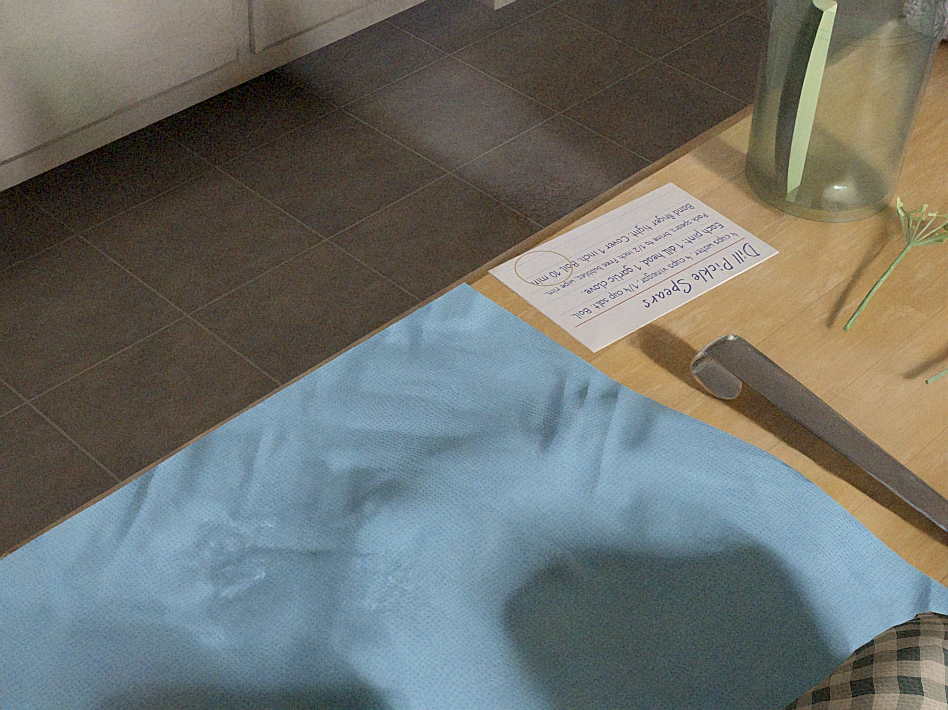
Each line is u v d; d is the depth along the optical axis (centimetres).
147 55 201.7
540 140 224.9
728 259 78.0
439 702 55.1
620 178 218.3
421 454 65.3
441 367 70.7
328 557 60.5
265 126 225.0
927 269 78.1
